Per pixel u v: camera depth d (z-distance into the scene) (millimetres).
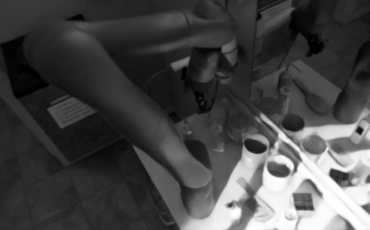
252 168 1024
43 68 389
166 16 519
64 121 1299
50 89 1161
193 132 1073
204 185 737
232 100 1212
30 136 2242
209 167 707
